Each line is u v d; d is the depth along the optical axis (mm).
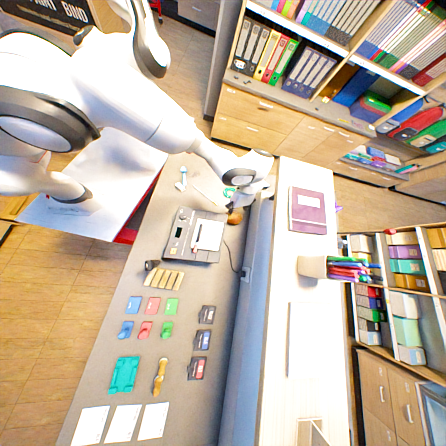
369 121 1689
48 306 1194
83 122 223
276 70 1313
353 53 1161
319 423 343
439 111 1616
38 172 407
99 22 1333
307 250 466
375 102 1516
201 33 2672
